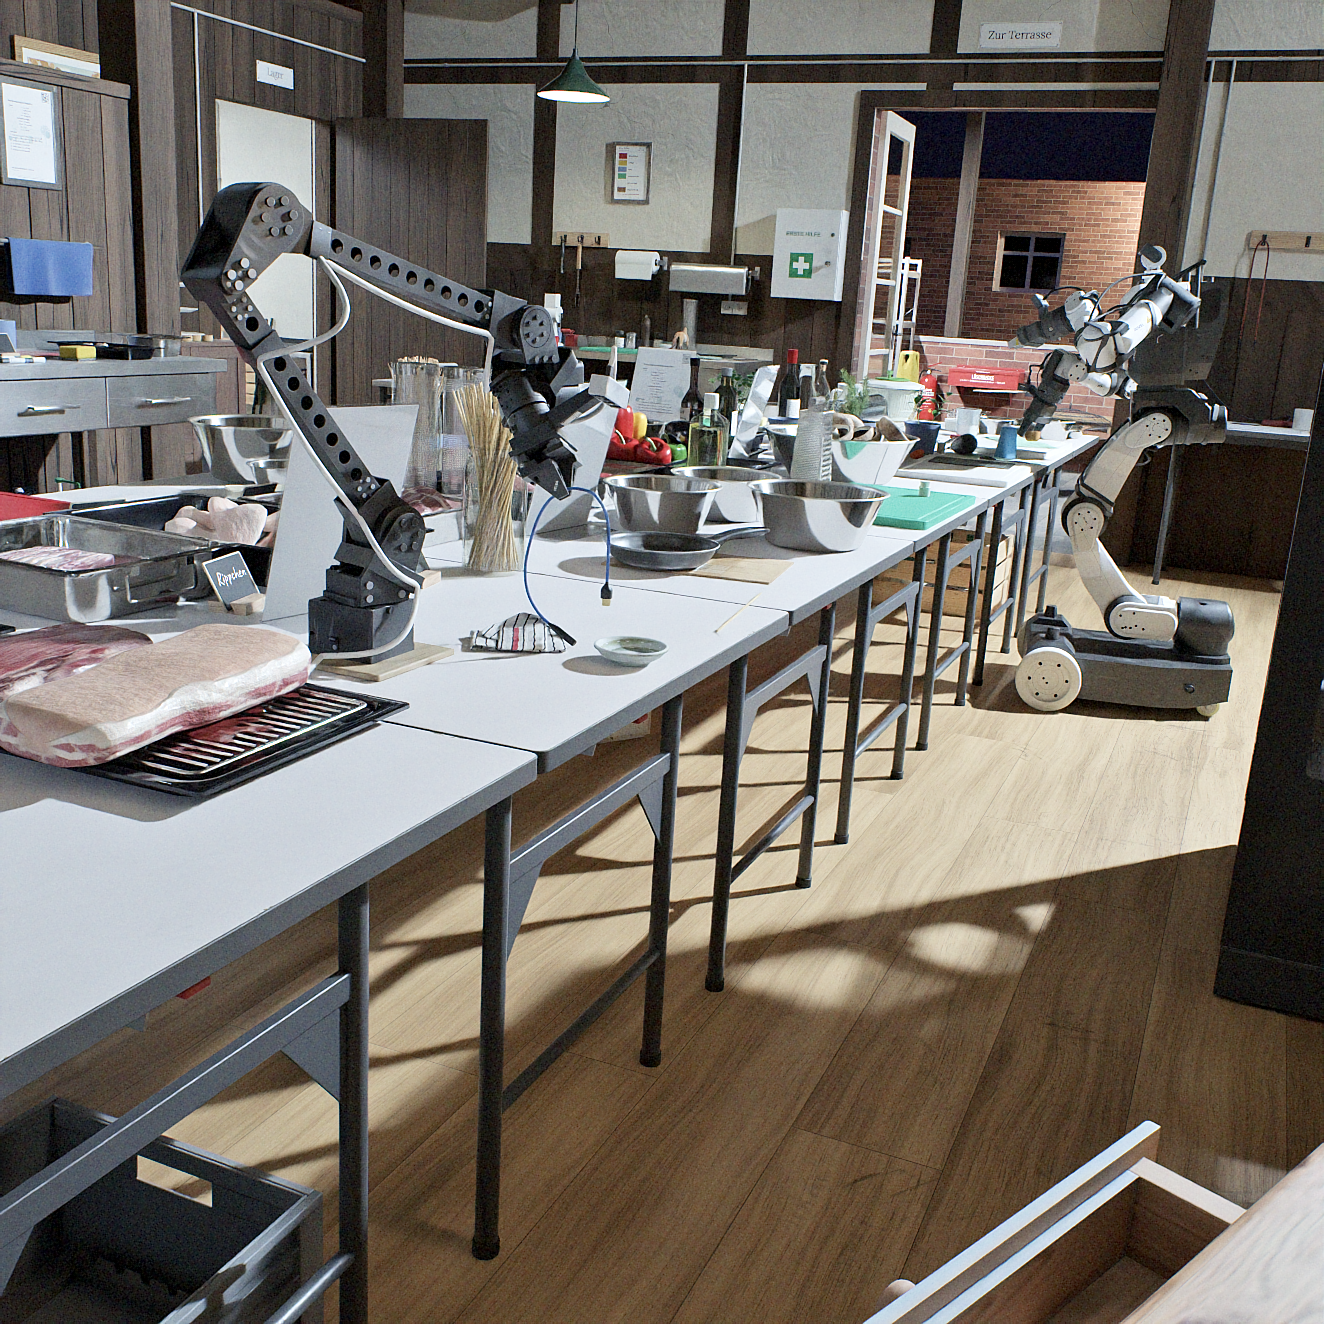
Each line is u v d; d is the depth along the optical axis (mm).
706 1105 2120
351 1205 1435
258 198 1431
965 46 6951
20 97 4466
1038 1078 2251
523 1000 2399
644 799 2023
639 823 3231
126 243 4973
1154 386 4257
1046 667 4330
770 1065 2241
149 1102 1132
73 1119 1642
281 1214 1534
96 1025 877
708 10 7427
